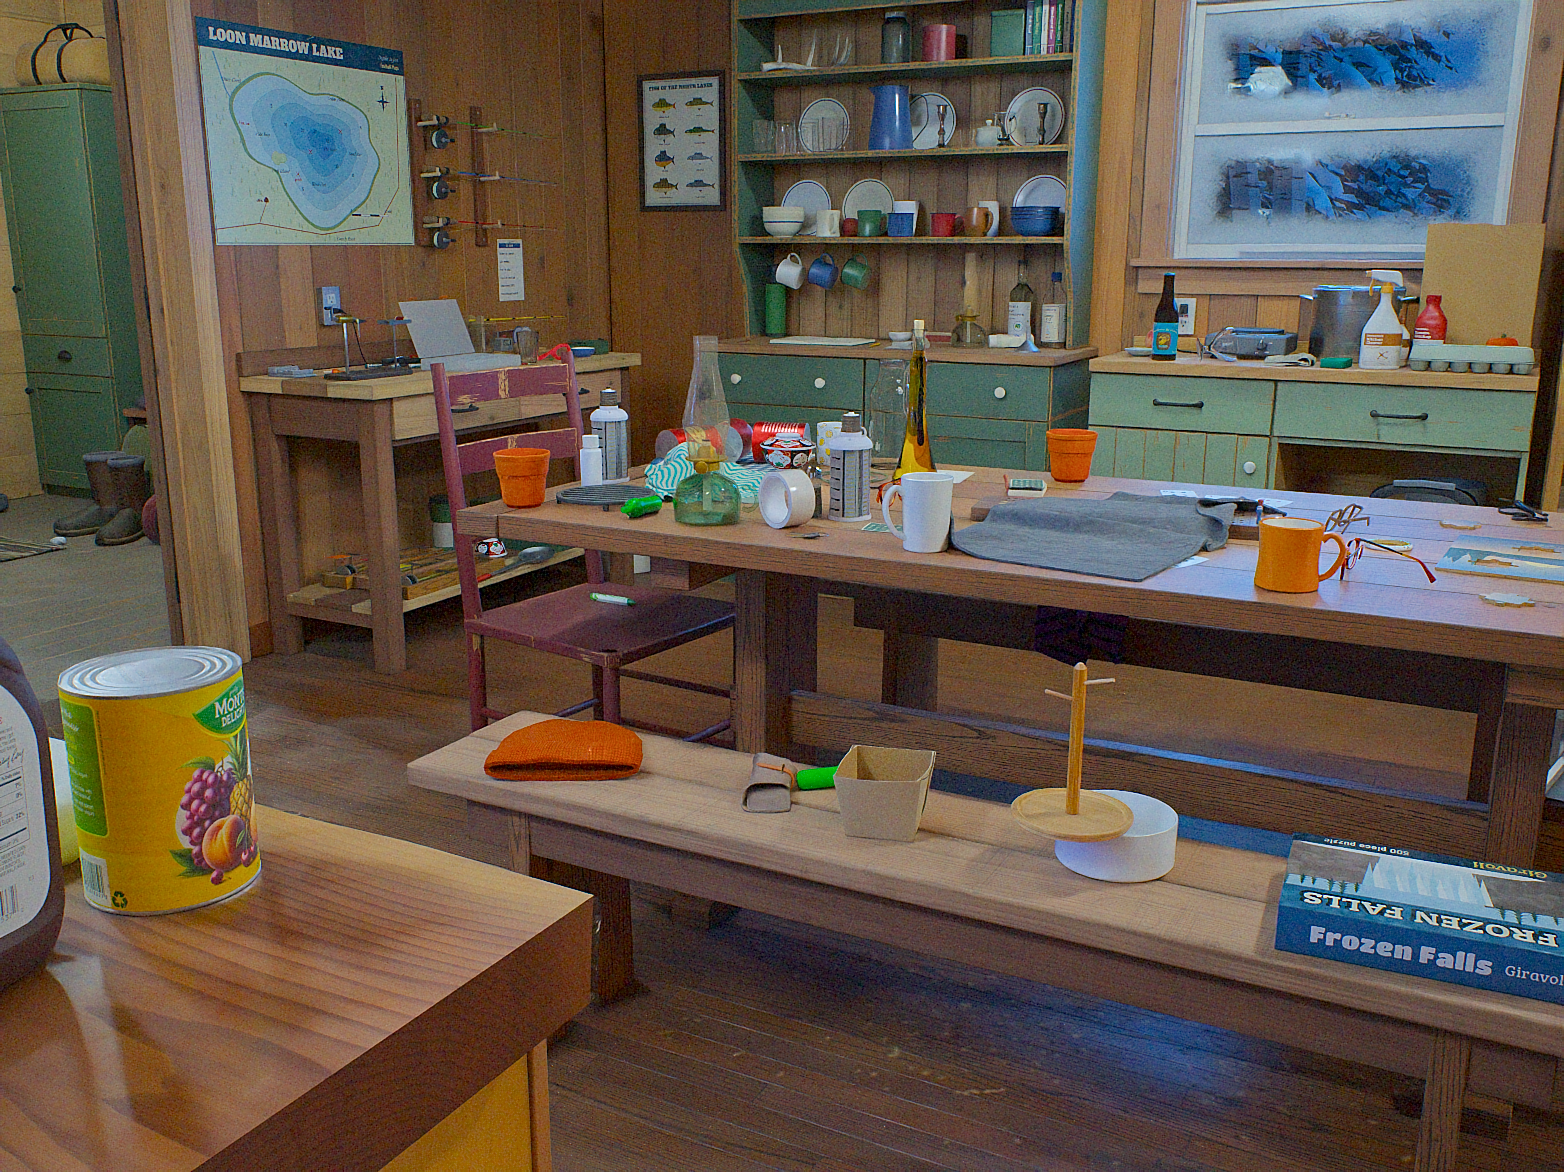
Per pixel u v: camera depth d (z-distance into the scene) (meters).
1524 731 2.035
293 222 4.138
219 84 3.855
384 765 3.342
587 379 4.694
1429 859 1.662
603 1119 1.993
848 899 1.814
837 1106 2.024
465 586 2.895
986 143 4.579
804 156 4.773
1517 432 3.717
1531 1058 1.452
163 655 0.647
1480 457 4.228
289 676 4.027
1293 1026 1.566
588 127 5.350
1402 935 1.499
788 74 4.737
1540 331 4.100
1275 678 2.857
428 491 4.795
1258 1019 1.584
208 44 3.809
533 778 2.044
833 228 4.821
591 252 5.459
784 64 4.818
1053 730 3.590
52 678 4.004
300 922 0.606
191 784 0.607
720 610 2.979
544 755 2.038
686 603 3.037
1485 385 3.710
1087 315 4.678
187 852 0.612
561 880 2.142
